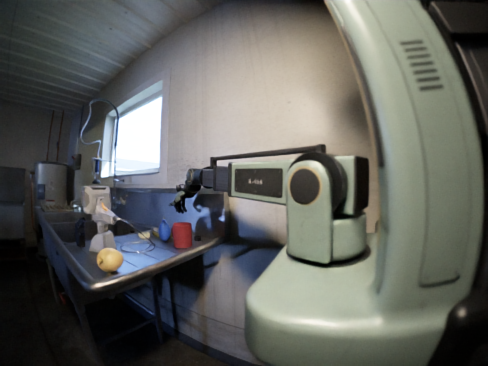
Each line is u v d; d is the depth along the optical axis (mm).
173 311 1013
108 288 353
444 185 80
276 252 721
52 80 1671
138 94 1481
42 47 1133
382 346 73
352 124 608
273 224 747
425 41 87
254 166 424
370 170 556
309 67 719
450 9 56
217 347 796
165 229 794
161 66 1335
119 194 1384
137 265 516
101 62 1583
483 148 60
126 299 1340
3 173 1754
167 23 1237
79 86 1933
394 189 114
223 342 782
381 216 140
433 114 89
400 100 109
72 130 2756
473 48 51
